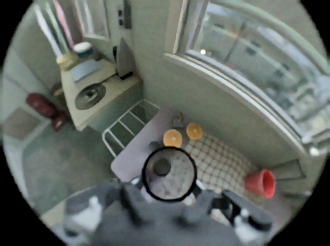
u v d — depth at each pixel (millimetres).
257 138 259
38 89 546
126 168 228
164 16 207
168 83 409
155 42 298
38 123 638
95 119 342
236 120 292
